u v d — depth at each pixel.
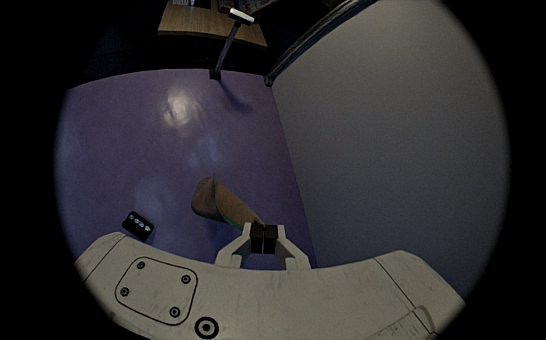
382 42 0.282
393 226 0.412
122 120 0.289
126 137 0.303
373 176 0.457
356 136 0.476
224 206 0.161
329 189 0.634
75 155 0.144
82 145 0.168
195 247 0.420
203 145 0.504
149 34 0.724
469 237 0.161
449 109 0.201
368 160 0.461
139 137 0.339
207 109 0.525
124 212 0.273
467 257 0.149
